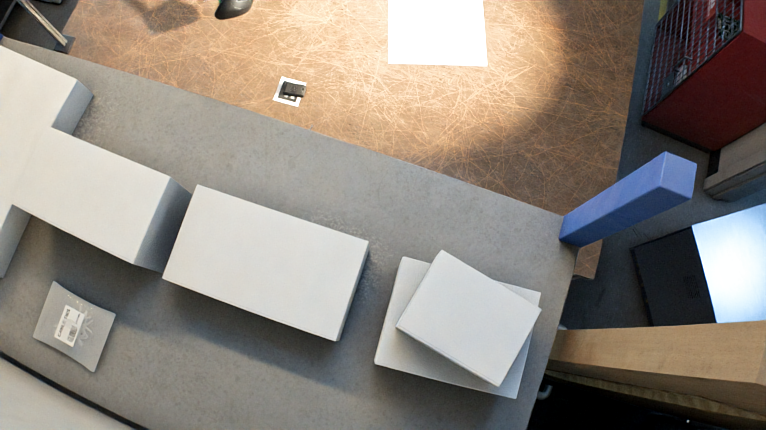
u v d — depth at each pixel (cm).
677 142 247.1
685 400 86.7
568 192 152.2
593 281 233.0
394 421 66.9
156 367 67.7
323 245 64.3
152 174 62.7
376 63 159.2
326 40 160.6
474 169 153.1
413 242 71.6
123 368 67.5
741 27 159.4
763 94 183.8
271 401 67.2
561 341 74.1
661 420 210.5
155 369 67.6
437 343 54.4
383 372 68.2
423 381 68.0
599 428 219.9
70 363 67.4
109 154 63.1
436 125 155.5
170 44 160.0
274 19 162.0
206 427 66.3
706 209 240.5
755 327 33.1
